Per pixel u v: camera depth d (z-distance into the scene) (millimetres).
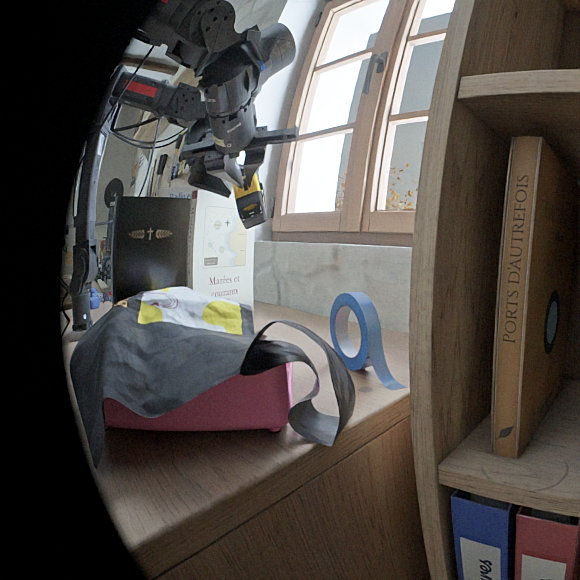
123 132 893
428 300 254
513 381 296
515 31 318
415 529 355
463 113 255
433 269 252
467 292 311
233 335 216
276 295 698
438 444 276
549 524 260
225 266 444
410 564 336
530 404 329
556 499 255
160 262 272
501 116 278
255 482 153
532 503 259
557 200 348
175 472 114
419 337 259
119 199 176
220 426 173
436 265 254
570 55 498
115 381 81
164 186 863
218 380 153
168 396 125
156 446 122
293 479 188
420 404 265
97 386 68
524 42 349
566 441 345
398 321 629
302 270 671
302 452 202
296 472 192
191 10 104
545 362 374
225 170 279
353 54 814
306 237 897
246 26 705
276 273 694
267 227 910
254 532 141
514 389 297
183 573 65
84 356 67
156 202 248
